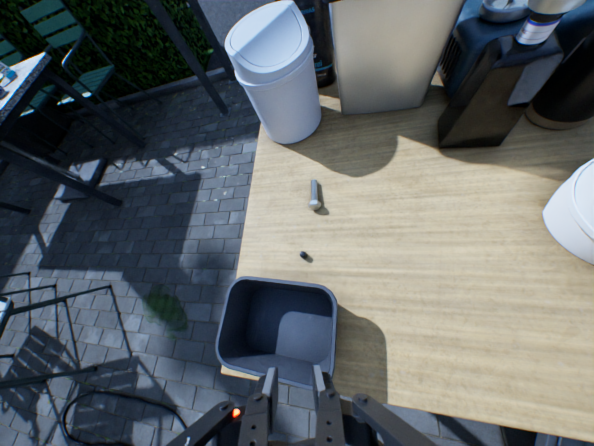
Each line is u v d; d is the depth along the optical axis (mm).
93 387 1161
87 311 1377
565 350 207
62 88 1379
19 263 1780
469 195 285
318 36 361
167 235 1436
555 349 210
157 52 1894
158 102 2153
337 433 83
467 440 708
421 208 297
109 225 1640
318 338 269
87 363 1231
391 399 230
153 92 2154
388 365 241
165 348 1130
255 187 395
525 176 275
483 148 304
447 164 310
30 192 2194
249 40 281
